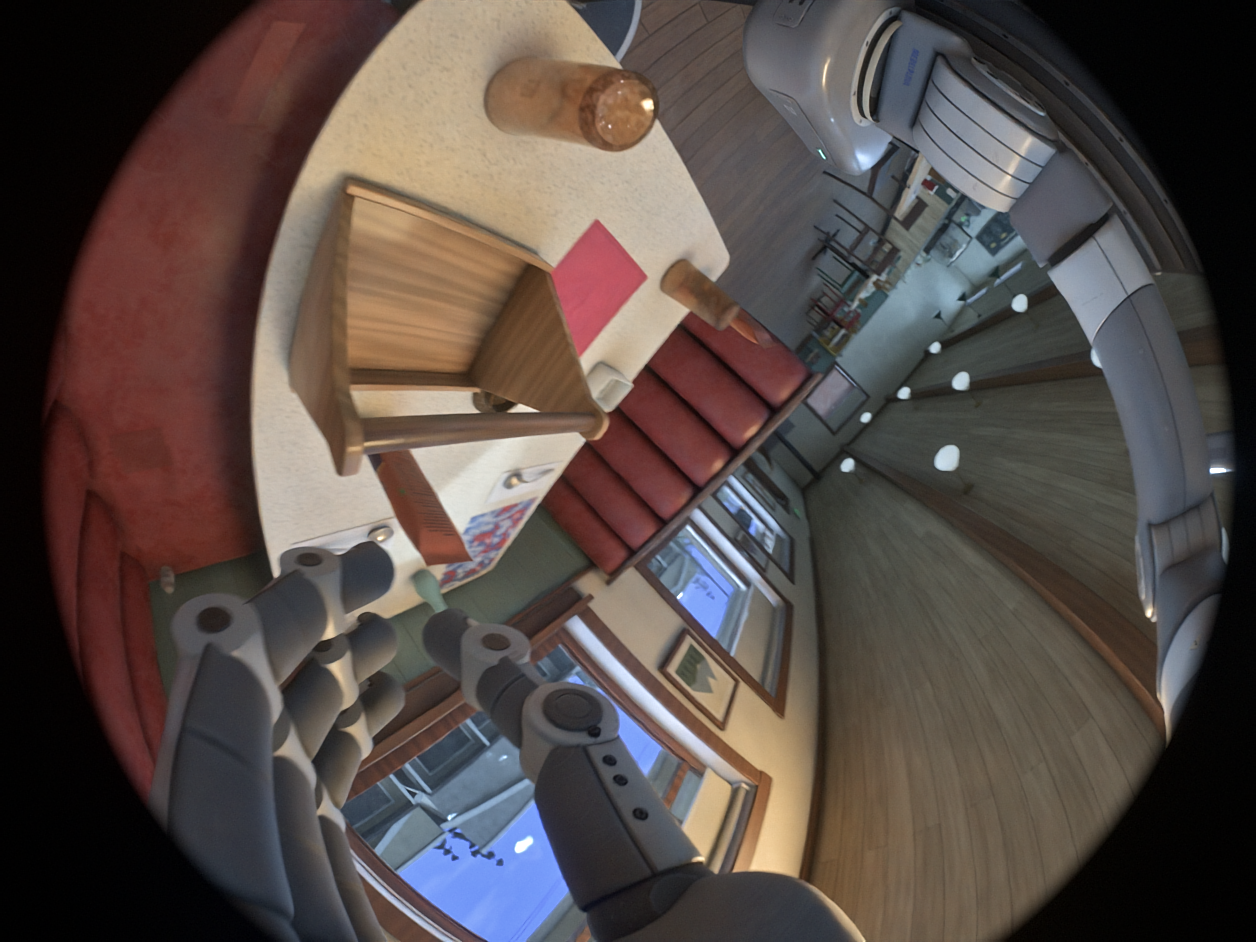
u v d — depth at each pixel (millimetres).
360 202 142
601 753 65
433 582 672
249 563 483
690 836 735
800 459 7962
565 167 249
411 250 209
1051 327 1605
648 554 2057
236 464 348
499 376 356
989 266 4312
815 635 2497
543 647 1140
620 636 1297
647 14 410
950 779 563
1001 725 547
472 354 362
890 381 7073
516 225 274
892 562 2487
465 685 96
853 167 240
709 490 1187
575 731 72
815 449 8198
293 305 157
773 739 1282
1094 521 601
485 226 251
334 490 326
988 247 3885
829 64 94
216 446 287
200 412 229
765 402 1119
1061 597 581
